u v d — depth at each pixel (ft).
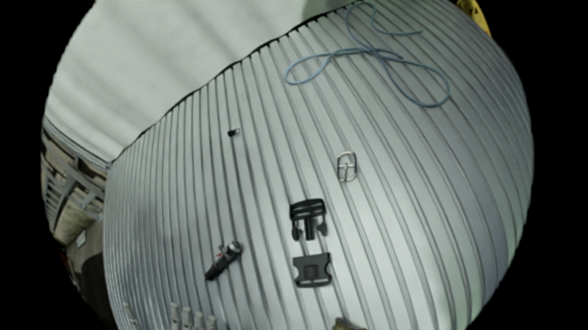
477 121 1.100
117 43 1.734
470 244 0.889
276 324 1.155
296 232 1.327
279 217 1.488
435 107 1.270
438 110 1.253
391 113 1.393
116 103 2.264
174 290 1.547
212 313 1.357
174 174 2.065
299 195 1.447
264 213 1.499
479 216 0.919
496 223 0.841
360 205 1.261
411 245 1.082
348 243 1.203
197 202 1.792
